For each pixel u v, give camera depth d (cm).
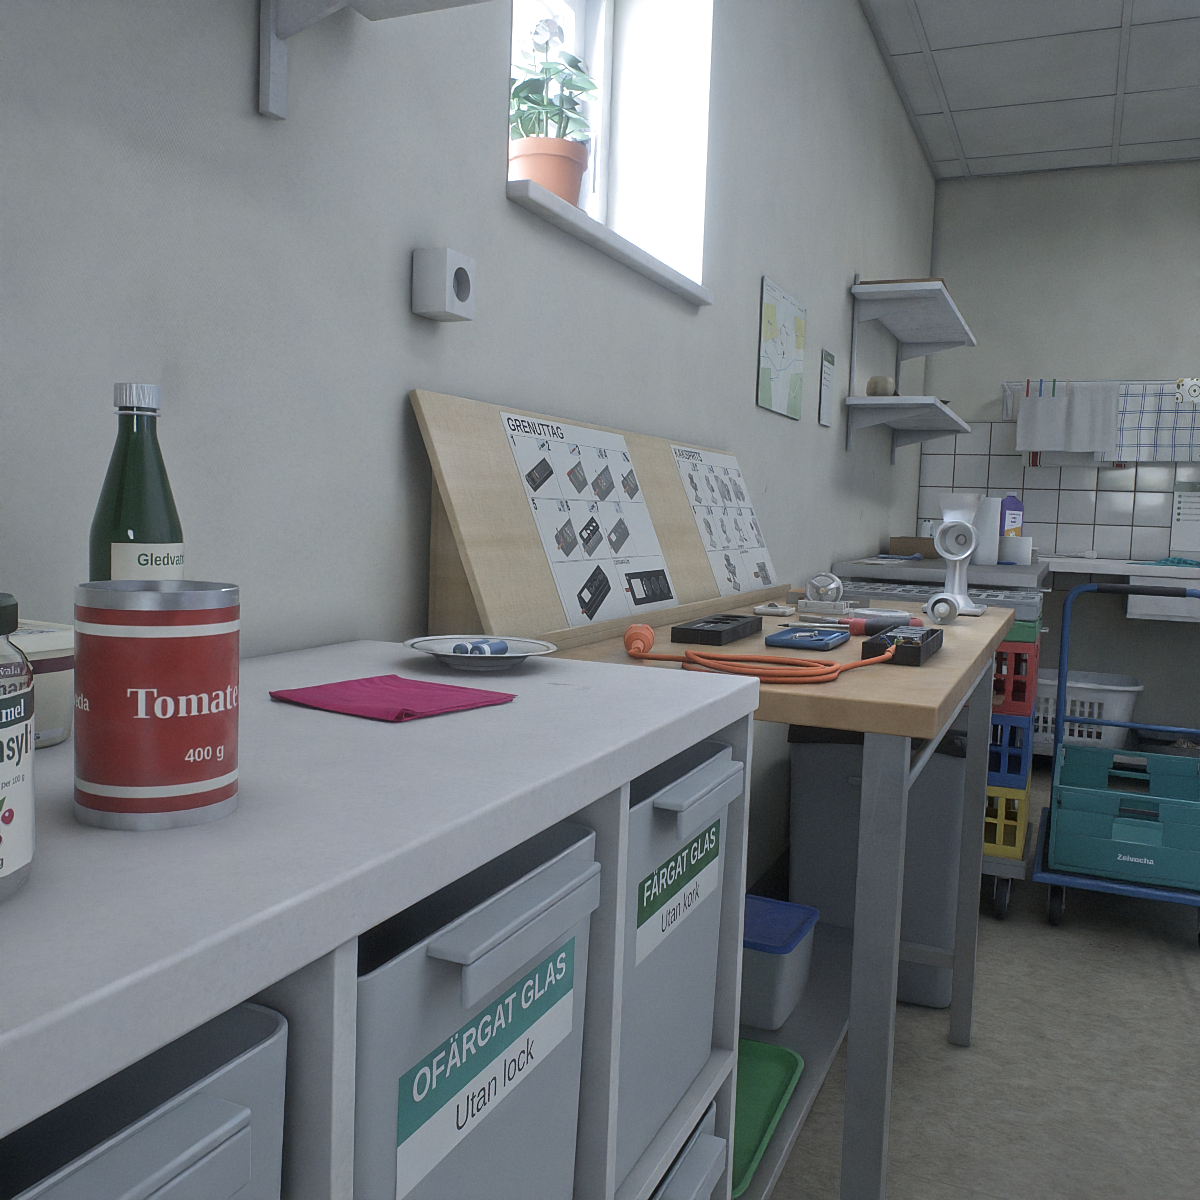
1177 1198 175.4
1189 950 278.4
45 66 81.5
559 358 163.0
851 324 356.0
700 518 204.0
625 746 73.2
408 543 129.5
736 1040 105.9
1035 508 502.4
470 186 137.2
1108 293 486.0
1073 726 484.3
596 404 176.2
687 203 218.4
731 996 105.0
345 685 87.9
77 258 85.1
